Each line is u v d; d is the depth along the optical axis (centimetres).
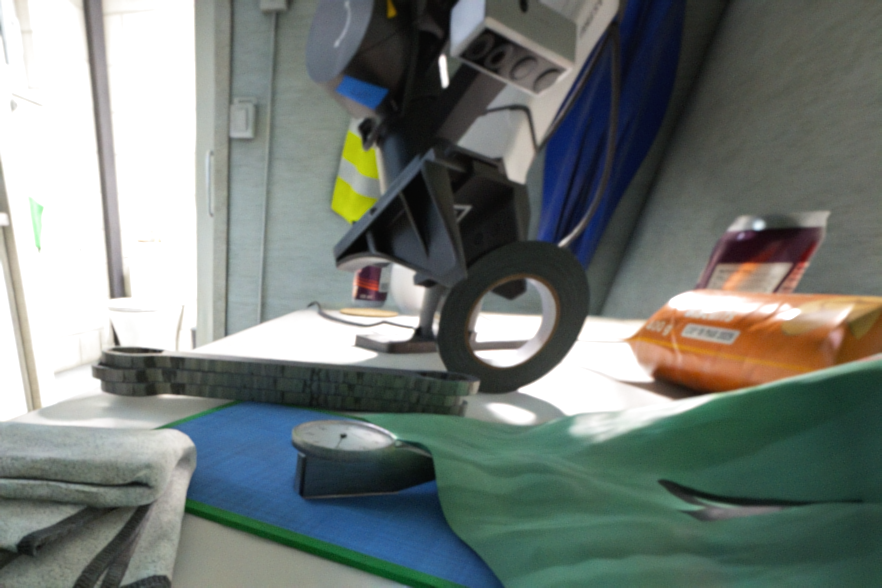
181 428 29.2
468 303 37.4
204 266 234.1
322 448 19.2
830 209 86.4
